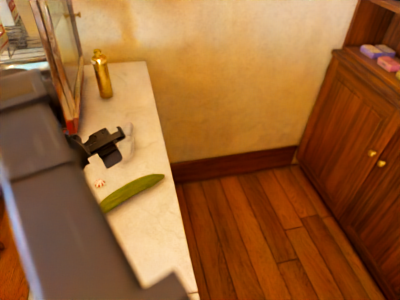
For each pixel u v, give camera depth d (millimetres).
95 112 987
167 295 138
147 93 1093
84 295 138
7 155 194
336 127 1582
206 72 1431
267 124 1791
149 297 137
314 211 1836
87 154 419
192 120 1616
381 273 1381
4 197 176
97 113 984
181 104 1523
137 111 1005
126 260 155
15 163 185
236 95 1575
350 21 1433
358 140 1432
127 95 1075
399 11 1147
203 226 1711
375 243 1402
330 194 1727
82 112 984
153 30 1228
